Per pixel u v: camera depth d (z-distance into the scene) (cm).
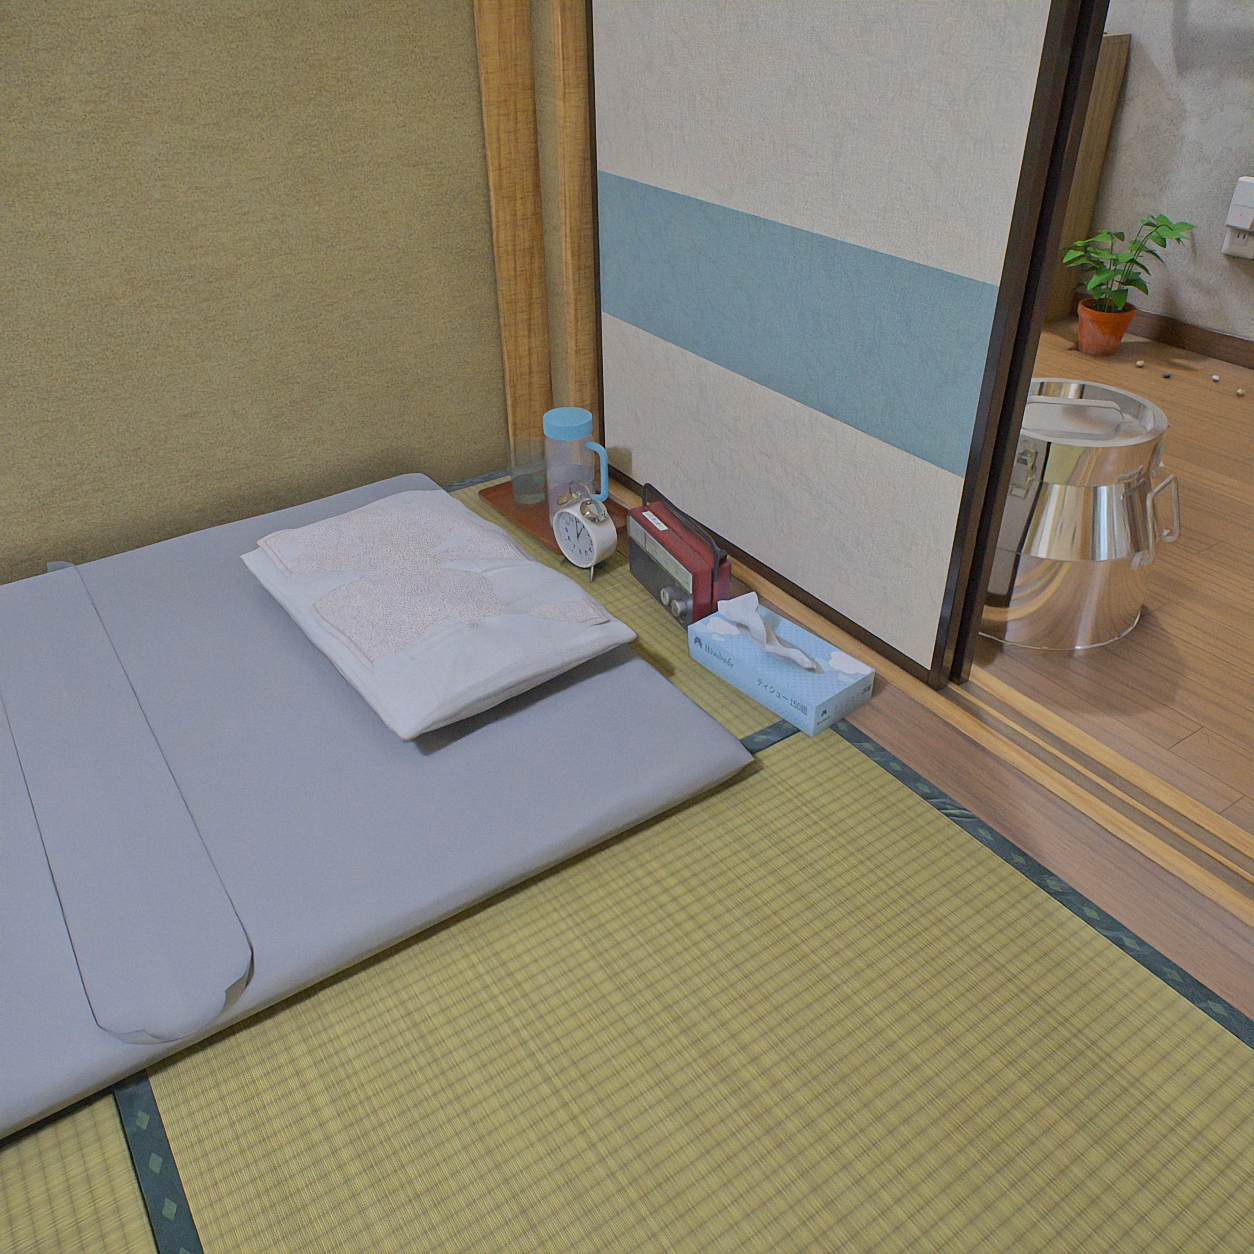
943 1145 86.5
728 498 162.0
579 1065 93.1
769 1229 81.2
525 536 173.1
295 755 118.2
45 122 131.7
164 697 127.6
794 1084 91.2
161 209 143.4
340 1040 95.5
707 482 165.4
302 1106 90.2
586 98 158.7
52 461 150.3
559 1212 82.5
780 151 128.9
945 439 121.7
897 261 119.2
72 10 128.1
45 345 143.1
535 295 180.3
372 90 151.6
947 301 115.1
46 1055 87.4
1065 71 97.4
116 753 118.6
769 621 142.3
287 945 96.7
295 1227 81.8
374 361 170.7
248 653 135.1
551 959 102.6
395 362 172.8
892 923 105.6
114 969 94.1
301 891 101.5
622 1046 94.6
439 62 155.0
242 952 95.6
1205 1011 96.6
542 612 126.4
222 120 142.6
